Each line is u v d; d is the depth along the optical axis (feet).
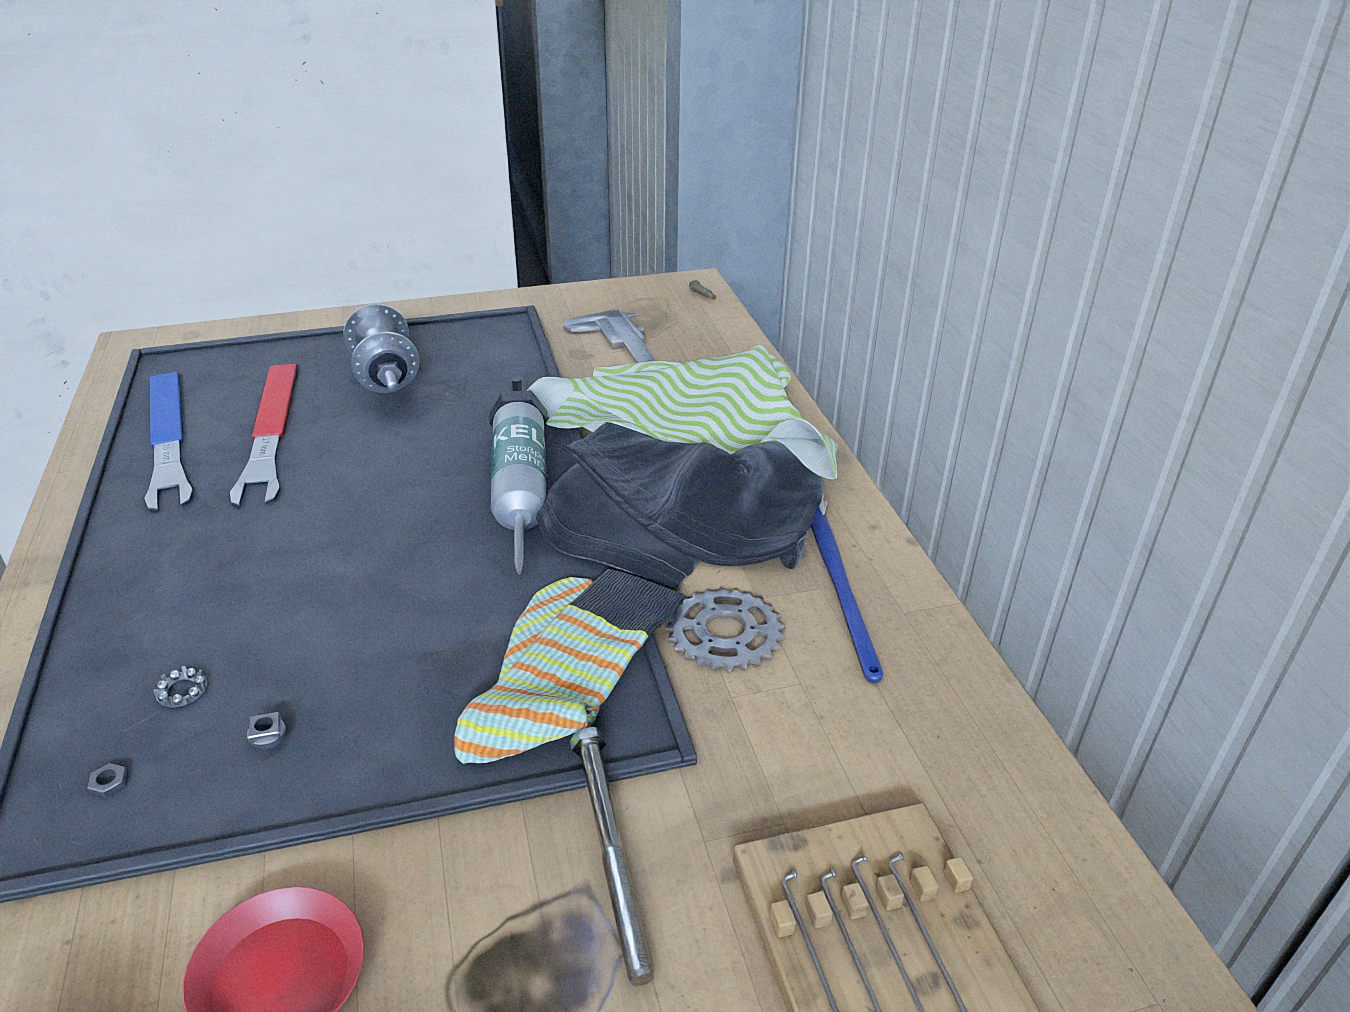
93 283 3.214
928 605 2.117
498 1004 1.428
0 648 1.985
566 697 1.833
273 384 2.771
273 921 1.515
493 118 3.247
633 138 6.580
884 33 3.121
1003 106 2.566
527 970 1.471
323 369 2.874
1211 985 1.456
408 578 2.152
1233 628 2.054
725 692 1.916
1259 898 2.088
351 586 2.129
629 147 6.710
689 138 3.846
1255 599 1.984
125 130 2.987
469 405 2.722
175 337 3.051
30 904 1.540
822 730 1.843
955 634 2.048
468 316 3.130
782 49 3.741
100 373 2.872
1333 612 1.805
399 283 3.480
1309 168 1.717
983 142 2.679
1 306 3.179
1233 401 1.967
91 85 2.896
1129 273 2.204
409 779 1.731
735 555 2.209
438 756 1.772
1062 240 2.416
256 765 1.750
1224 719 2.115
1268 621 1.959
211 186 3.142
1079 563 2.541
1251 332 1.897
